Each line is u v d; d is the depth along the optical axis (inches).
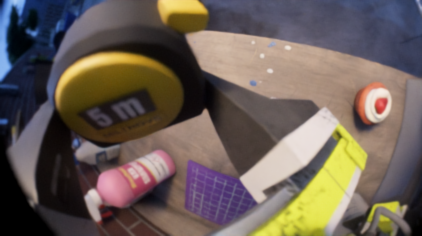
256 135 2.05
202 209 12.55
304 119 2.25
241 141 2.34
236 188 11.48
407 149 5.95
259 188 2.09
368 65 8.64
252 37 11.78
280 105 2.47
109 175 7.37
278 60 11.09
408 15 25.78
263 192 2.03
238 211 11.25
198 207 12.72
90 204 6.30
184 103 2.53
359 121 8.69
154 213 12.03
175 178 13.84
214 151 12.42
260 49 11.55
